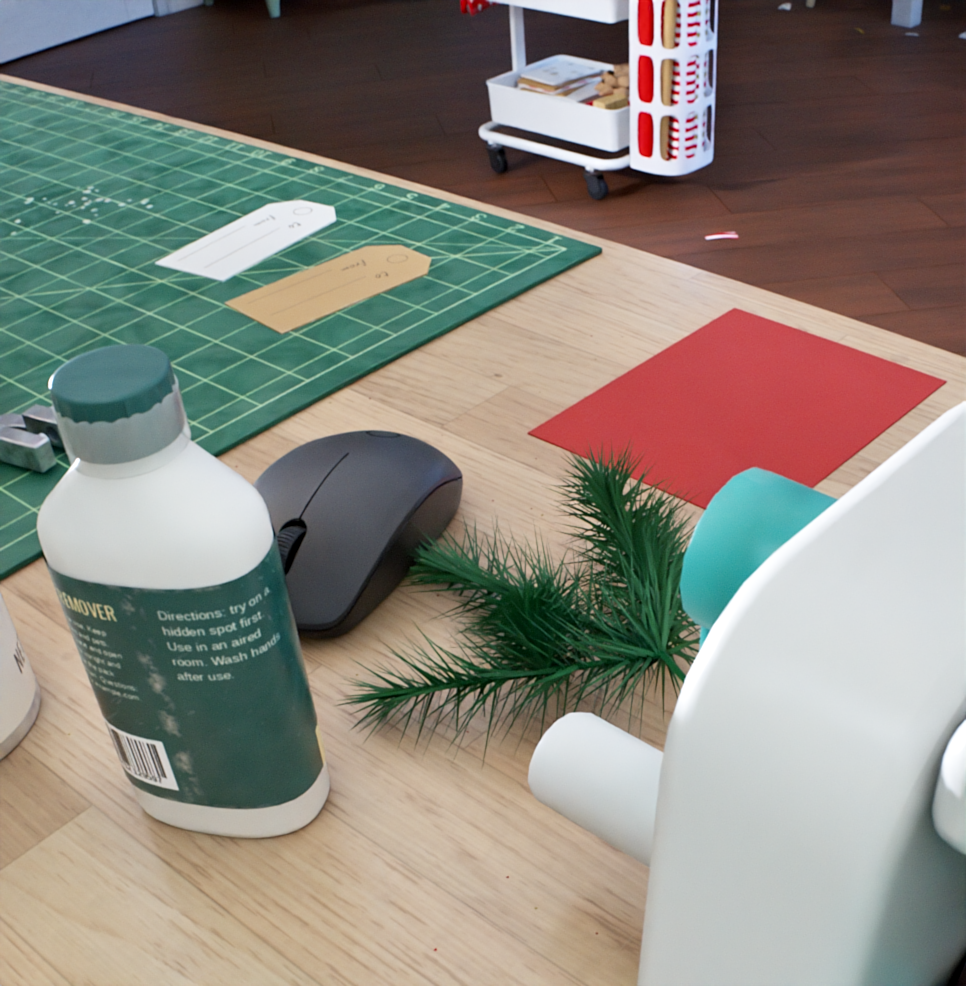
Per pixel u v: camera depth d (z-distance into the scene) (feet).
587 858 1.161
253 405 1.724
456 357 1.821
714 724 0.636
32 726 1.301
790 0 13.907
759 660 0.626
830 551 0.653
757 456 1.615
